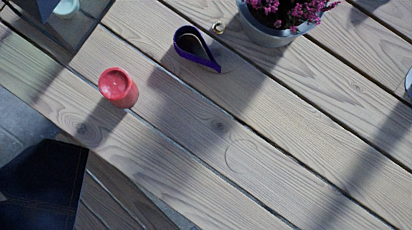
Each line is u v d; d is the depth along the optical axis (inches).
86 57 38.11
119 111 37.61
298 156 37.11
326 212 36.66
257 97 37.63
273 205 36.75
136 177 37.05
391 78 37.71
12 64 38.09
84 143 37.37
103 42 38.23
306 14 29.01
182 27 36.44
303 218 36.62
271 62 37.94
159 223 47.31
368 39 38.06
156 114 37.57
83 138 37.41
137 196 47.61
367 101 37.54
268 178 36.97
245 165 37.09
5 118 67.10
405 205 36.64
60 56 38.14
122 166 37.15
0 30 38.40
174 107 37.62
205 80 37.81
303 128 37.34
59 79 37.93
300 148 37.17
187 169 37.08
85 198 47.63
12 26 38.52
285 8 31.39
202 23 38.33
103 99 37.73
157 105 37.65
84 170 47.82
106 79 34.07
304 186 36.88
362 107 37.50
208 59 37.99
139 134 37.41
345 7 38.36
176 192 36.90
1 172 48.82
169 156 37.20
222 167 37.09
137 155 37.23
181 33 37.68
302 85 37.72
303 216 36.64
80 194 47.62
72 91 37.82
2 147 66.69
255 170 37.04
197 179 37.00
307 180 36.93
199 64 37.95
